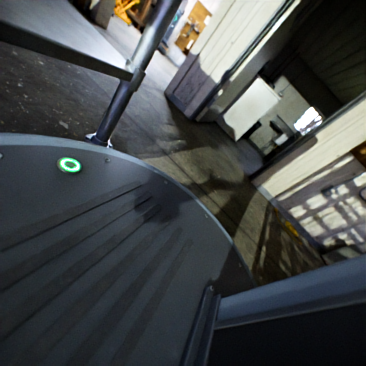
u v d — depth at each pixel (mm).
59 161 161
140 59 376
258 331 111
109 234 150
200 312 155
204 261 210
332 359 76
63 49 240
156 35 350
